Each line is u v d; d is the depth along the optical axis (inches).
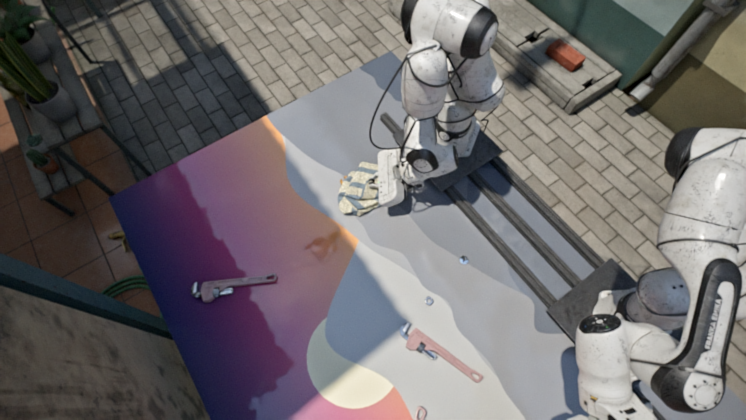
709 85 82.95
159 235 53.71
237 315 48.98
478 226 52.95
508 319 48.49
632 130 94.85
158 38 109.71
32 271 35.82
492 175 57.34
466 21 31.69
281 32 110.31
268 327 48.33
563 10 101.78
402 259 51.94
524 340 47.41
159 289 50.49
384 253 52.32
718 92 82.23
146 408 37.85
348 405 44.55
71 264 81.49
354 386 45.39
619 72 97.12
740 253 31.31
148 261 52.12
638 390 43.87
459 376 45.75
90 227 85.06
